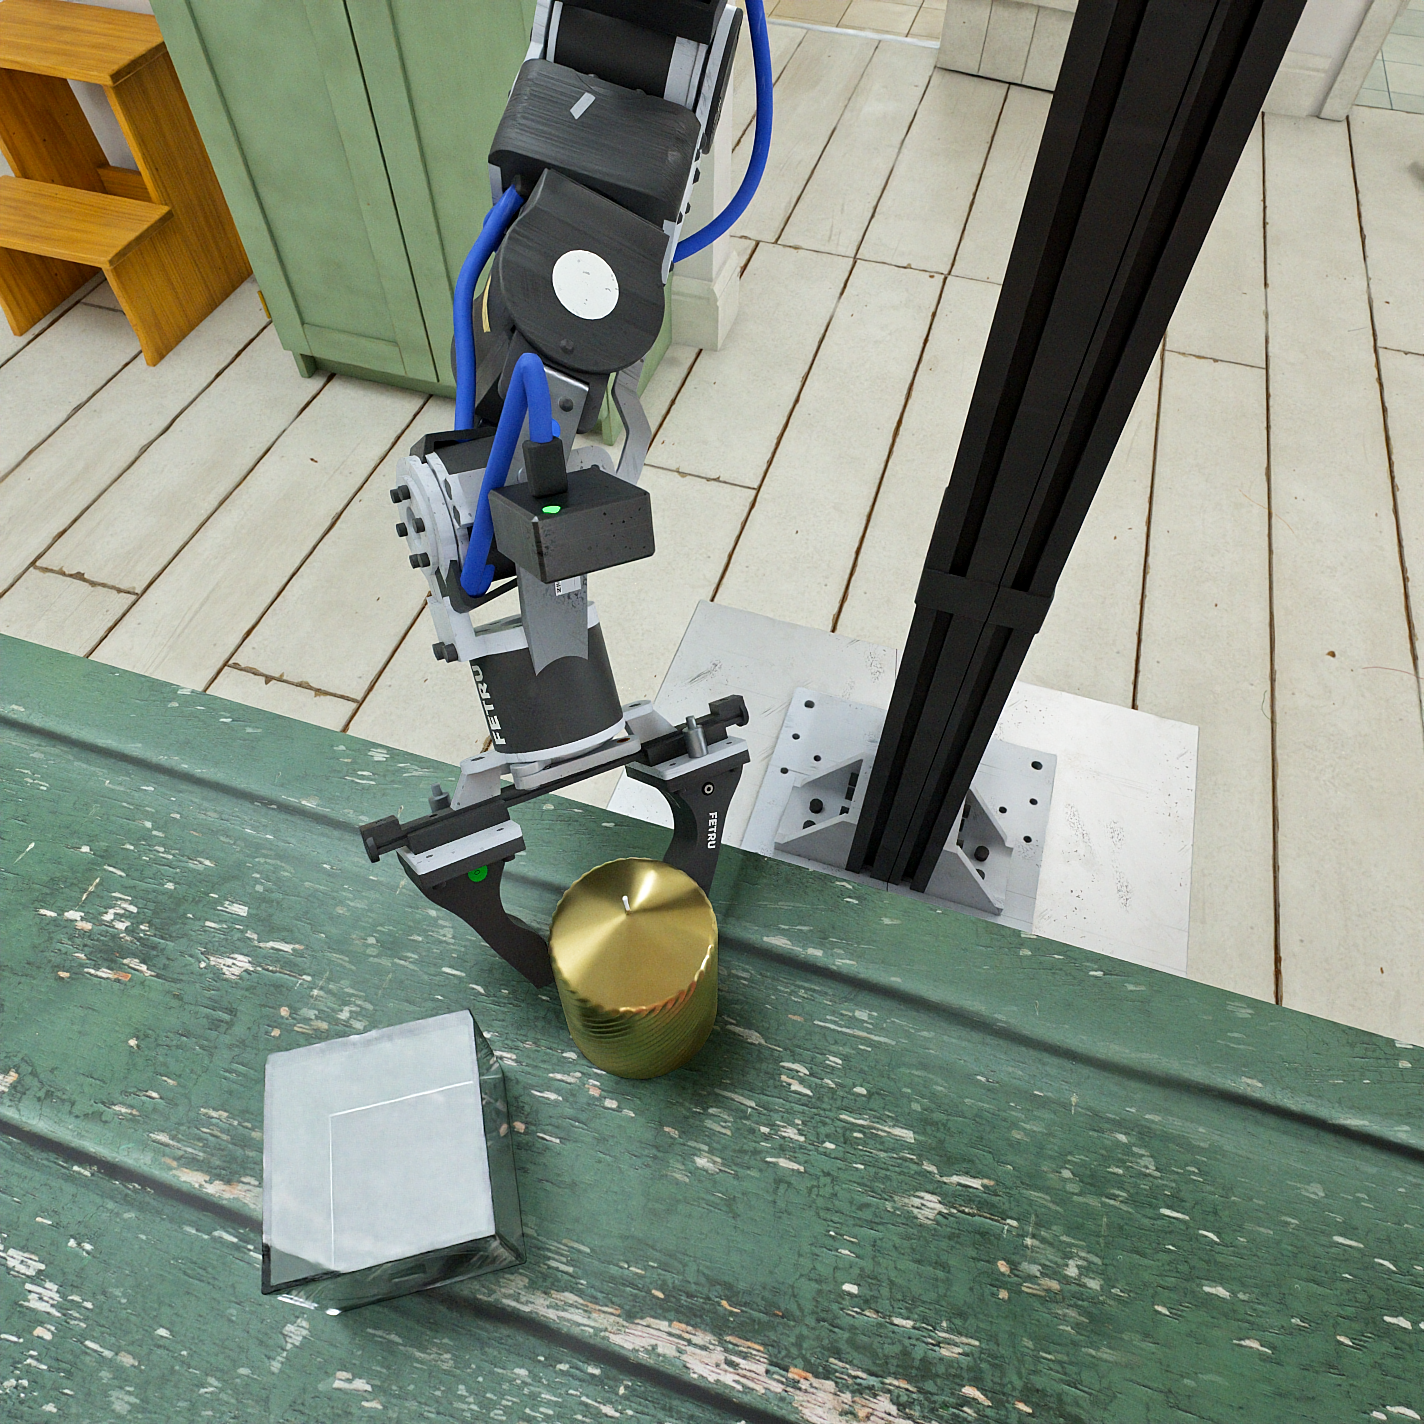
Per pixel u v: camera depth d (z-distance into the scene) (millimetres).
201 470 1706
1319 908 1258
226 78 1410
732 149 2389
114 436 1754
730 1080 440
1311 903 1262
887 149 2396
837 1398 373
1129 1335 386
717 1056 446
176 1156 419
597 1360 379
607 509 321
